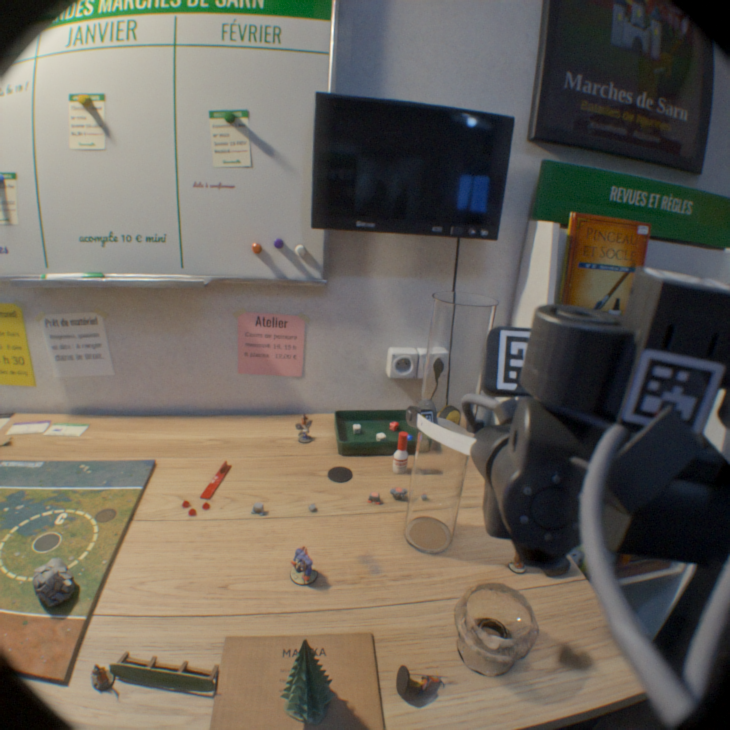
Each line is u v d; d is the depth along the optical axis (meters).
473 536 0.658
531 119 0.825
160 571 0.544
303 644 0.351
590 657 0.462
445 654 0.467
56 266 0.785
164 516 0.644
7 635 0.396
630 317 0.162
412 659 0.459
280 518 0.667
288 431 0.921
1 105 0.645
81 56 0.649
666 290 0.137
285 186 0.805
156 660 0.425
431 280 0.937
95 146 0.716
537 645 0.479
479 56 0.772
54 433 0.825
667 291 0.137
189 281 0.795
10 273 0.772
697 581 1.239
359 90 0.768
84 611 0.457
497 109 0.817
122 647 0.432
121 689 0.385
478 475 0.816
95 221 0.768
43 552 0.529
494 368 0.271
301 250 0.839
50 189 0.729
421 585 0.562
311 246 0.857
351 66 0.748
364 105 0.729
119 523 0.605
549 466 0.179
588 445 0.176
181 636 0.458
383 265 0.907
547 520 0.179
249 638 0.463
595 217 0.848
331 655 0.453
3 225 0.735
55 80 0.655
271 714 0.383
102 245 0.787
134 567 0.543
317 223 0.798
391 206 0.807
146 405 0.943
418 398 1.050
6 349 0.837
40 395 0.891
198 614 0.490
